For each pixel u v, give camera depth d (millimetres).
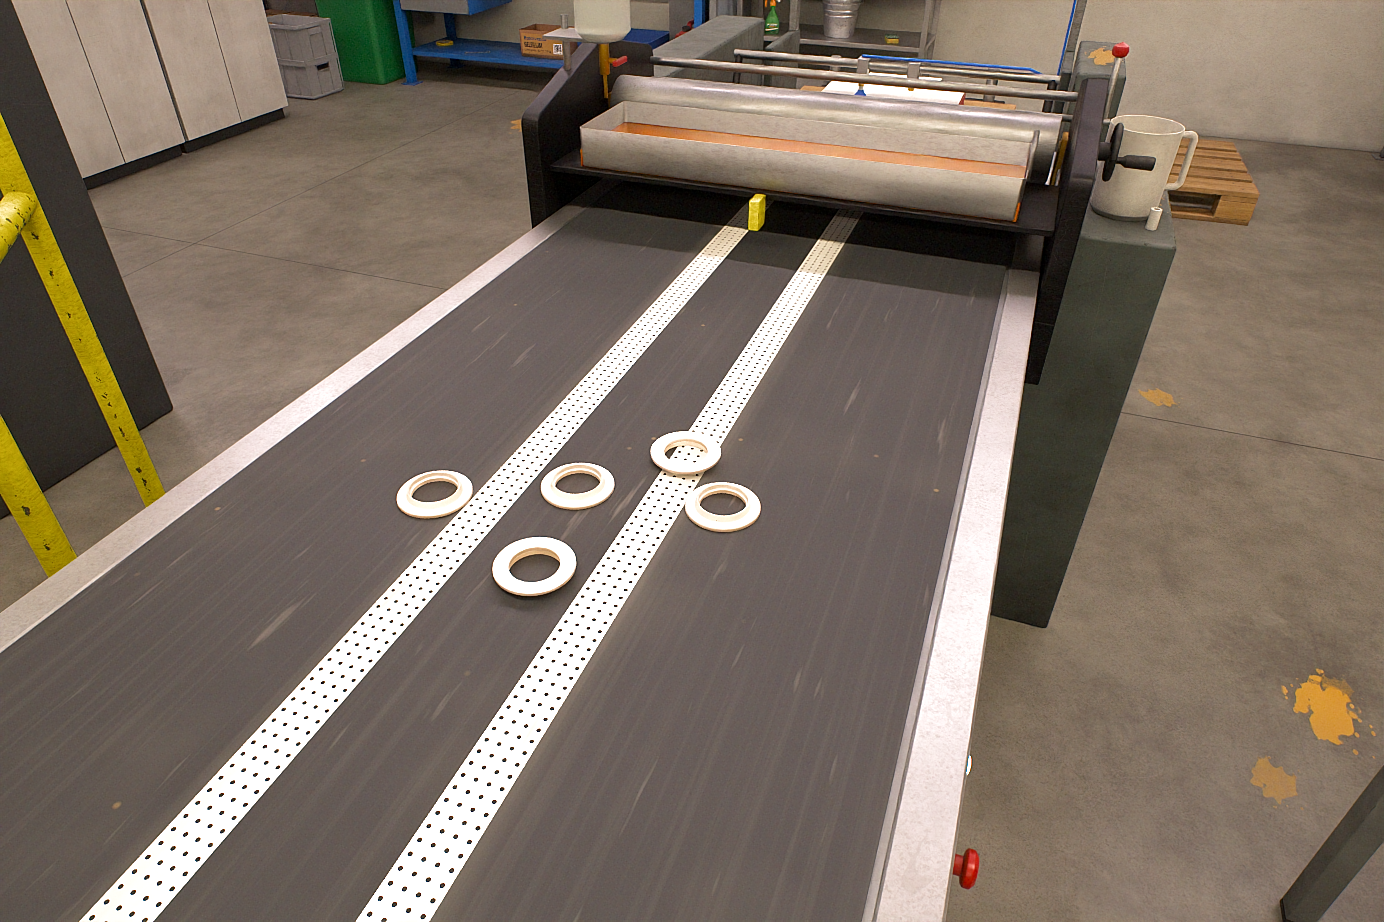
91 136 4205
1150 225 1508
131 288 3405
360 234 3844
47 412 2338
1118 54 1424
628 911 523
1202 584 2101
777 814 573
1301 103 4788
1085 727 1771
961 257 1295
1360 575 2126
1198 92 4928
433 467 878
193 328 3141
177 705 643
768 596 733
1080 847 1566
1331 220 3987
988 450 907
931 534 797
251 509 824
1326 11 4540
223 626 706
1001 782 1671
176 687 656
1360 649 1938
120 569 759
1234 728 1770
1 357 2199
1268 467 2478
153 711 639
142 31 4330
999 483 862
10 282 2181
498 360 1050
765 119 1425
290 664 674
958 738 624
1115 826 1598
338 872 542
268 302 3309
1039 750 1728
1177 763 1704
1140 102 5054
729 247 1324
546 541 773
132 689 655
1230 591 2082
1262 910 1476
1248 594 2074
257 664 674
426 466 879
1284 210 4087
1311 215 4036
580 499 829
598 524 807
